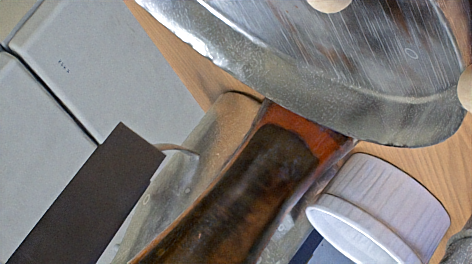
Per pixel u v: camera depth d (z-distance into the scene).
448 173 0.598
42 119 1.851
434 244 0.655
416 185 0.643
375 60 0.528
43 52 1.793
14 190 1.864
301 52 0.589
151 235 0.698
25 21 1.815
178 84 2.087
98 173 0.065
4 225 1.877
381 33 0.496
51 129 1.877
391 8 0.466
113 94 1.961
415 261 0.641
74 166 1.956
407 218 0.637
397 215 0.636
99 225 0.062
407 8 0.455
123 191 0.065
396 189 0.641
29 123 1.831
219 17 0.621
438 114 0.501
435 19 0.446
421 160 0.610
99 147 0.067
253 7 0.579
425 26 0.458
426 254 0.651
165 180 0.717
